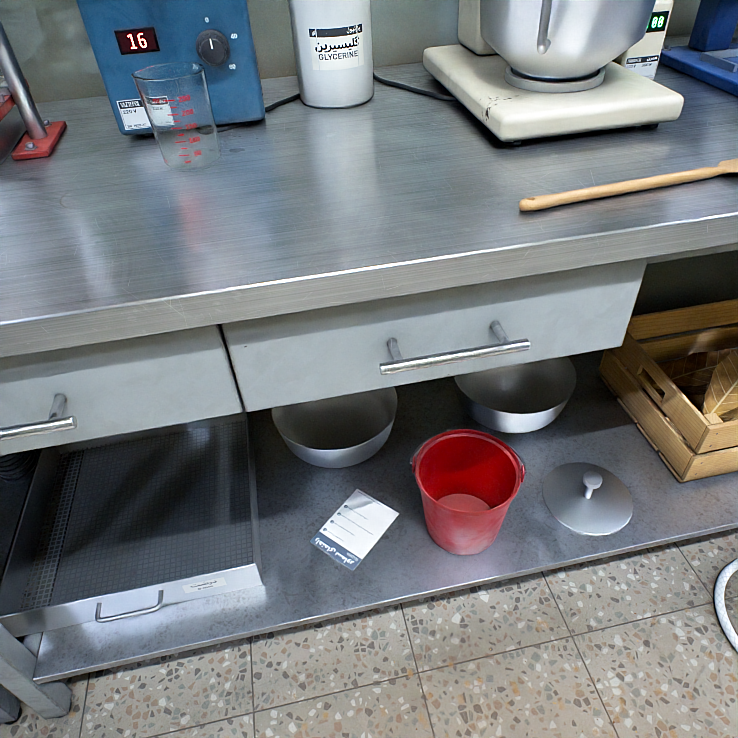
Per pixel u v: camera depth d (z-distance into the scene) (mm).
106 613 978
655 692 1008
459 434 1056
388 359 597
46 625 965
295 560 1054
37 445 576
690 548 1210
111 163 703
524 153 668
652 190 582
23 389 529
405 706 1009
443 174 634
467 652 1073
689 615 1105
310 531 1098
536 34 639
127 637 961
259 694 1035
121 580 1040
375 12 935
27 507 1090
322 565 1044
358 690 1032
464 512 919
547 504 1113
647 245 542
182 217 584
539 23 594
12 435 506
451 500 1133
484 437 1047
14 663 877
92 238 559
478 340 606
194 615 985
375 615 1133
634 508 1104
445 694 1021
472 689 1025
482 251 510
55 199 631
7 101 711
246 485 1187
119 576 1038
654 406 1185
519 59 684
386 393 1249
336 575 1028
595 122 672
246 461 1226
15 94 720
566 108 661
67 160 717
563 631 1094
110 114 847
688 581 1156
